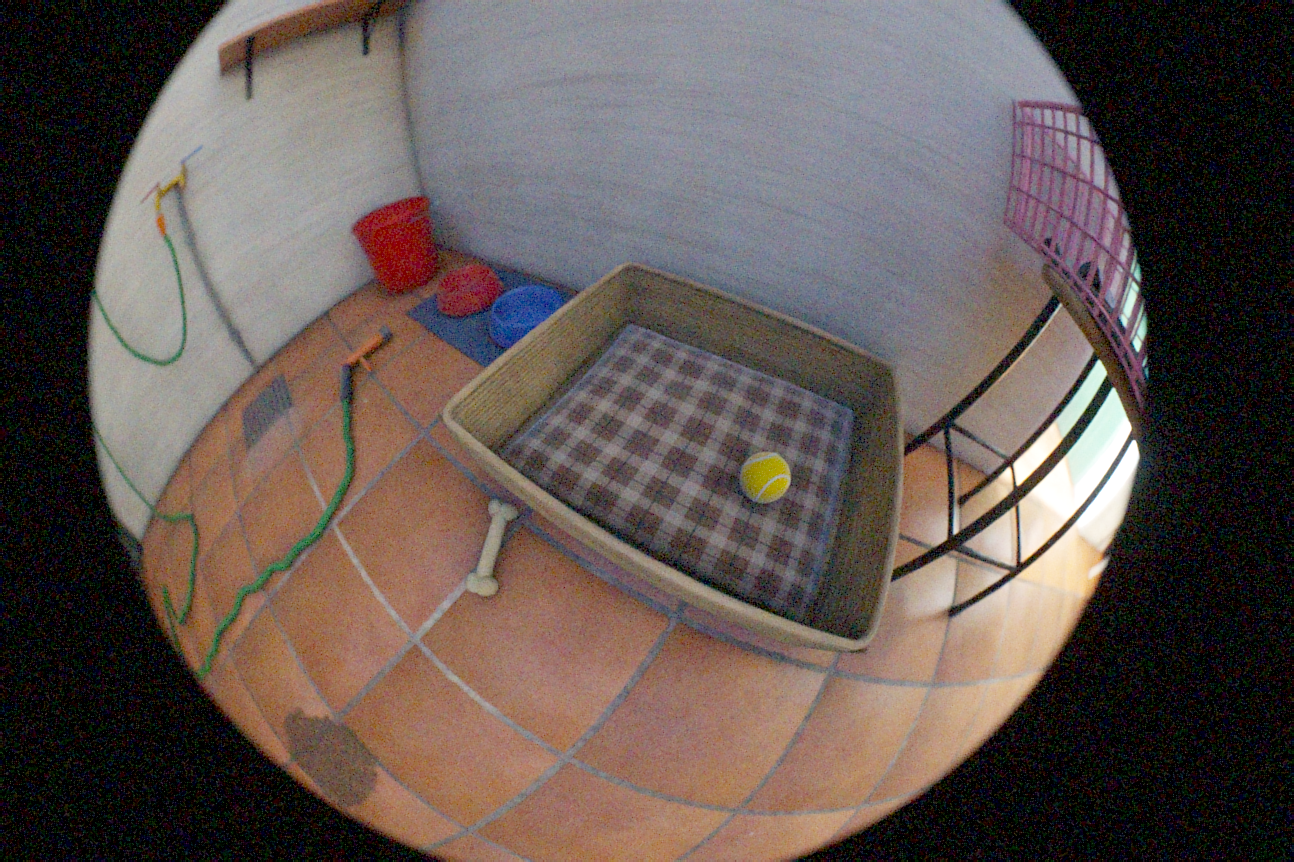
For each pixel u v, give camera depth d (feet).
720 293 1.854
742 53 1.027
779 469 1.141
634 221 2.020
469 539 1.286
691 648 0.963
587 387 1.749
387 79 1.963
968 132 0.582
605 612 1.091
